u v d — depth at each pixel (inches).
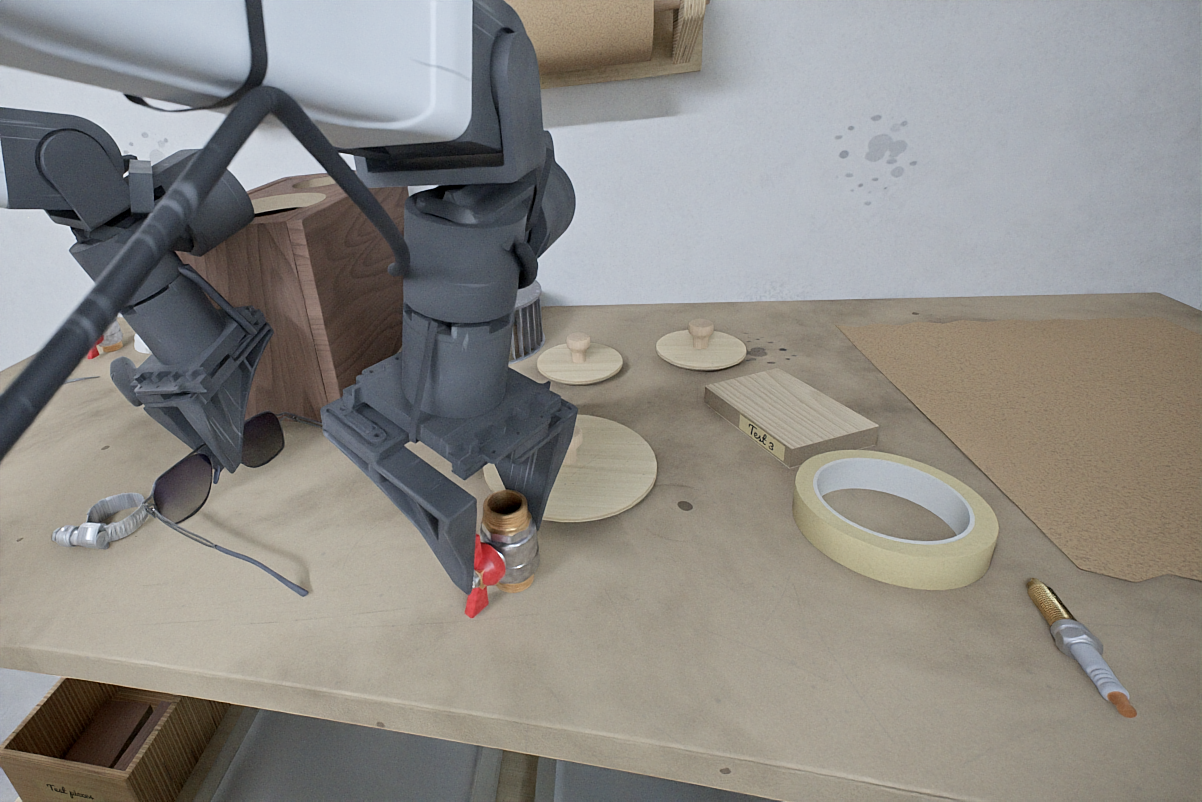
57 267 38.22
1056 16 22.34
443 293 10.68
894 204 25.94
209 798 29.56
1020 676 11.42
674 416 20.57
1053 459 16.48
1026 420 18.14
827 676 11.75
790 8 23.98
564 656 12.77
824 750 10.59
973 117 24.09
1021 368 20.68
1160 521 14.28
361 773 30.04
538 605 14.05
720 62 25.27
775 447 17.80
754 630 12.81
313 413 22.90
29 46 4.31
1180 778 9.72
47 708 32.04
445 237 10.14
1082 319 23.53
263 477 20.13
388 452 12.23
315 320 21.16
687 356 23.35
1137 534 14.00
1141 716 10.62
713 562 14.60
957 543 13.19
